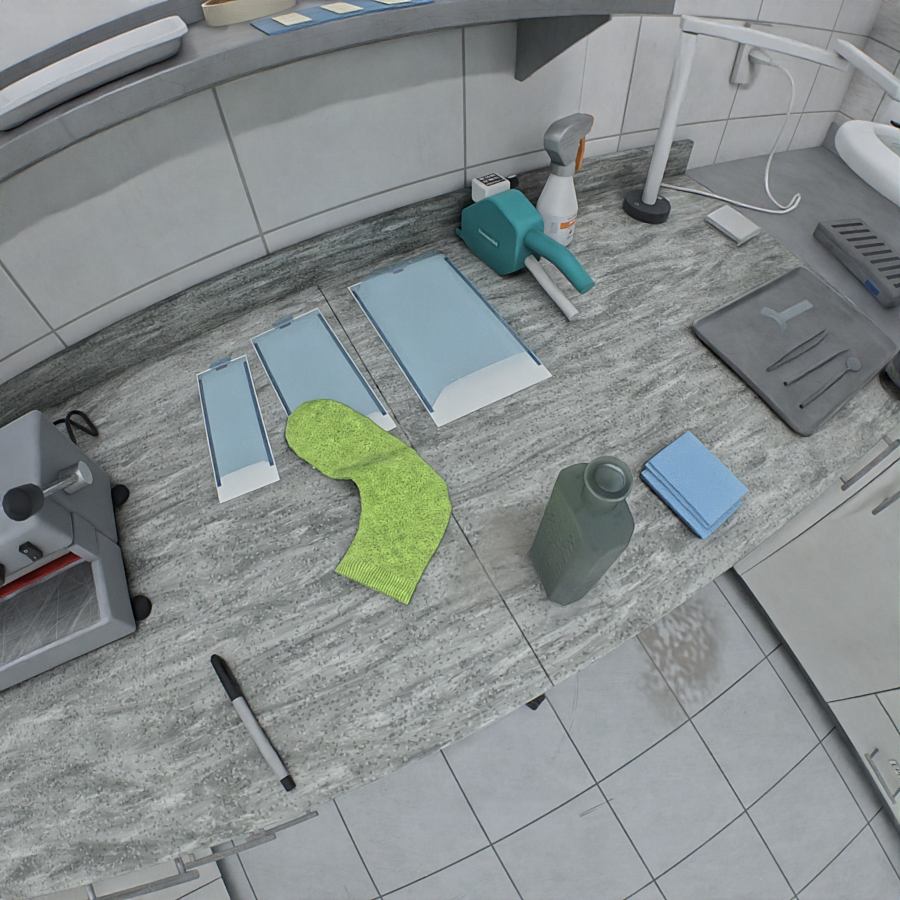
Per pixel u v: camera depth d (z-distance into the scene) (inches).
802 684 43.78
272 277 24.84
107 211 18.29
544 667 15.97
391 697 15.78
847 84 30.55
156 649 16.88
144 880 25.98
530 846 39.11
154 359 24.70
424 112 21.62
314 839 40.42
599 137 27.08
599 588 17.22
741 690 44.52
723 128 30.23
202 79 10.84
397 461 19.58
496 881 37.60
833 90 30.65
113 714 15.57
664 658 47.28
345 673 16.27
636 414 20.95
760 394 20.84
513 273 26.12
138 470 21.09
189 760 14.77
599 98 24.64
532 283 25.62
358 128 20.94
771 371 21.68
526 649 16.33
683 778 40.82
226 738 15.19
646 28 21.52
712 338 22.92
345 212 24.43
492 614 17.05
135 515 19.90
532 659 16.13
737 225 27.53
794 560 38.11
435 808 41.66
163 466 21.11
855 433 19.67
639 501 18.84
